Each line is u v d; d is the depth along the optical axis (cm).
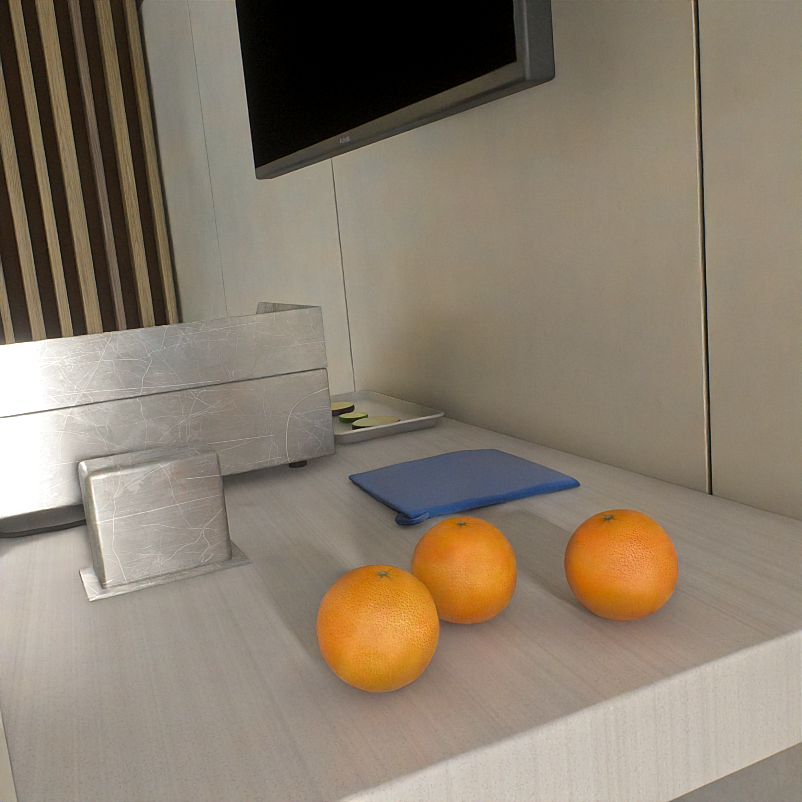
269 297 205.8
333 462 111.2
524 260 107.6
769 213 73.6
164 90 270.8
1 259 279.5
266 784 44.9
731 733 54.2
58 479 95.3
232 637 62.7
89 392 95.6
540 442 110.8
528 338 109.5
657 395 89.7
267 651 60.0
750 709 54.7
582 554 58.4
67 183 279.9
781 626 56.7
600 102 90.4
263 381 103.9
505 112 106.2
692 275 82.6
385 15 87.3
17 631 67.3
